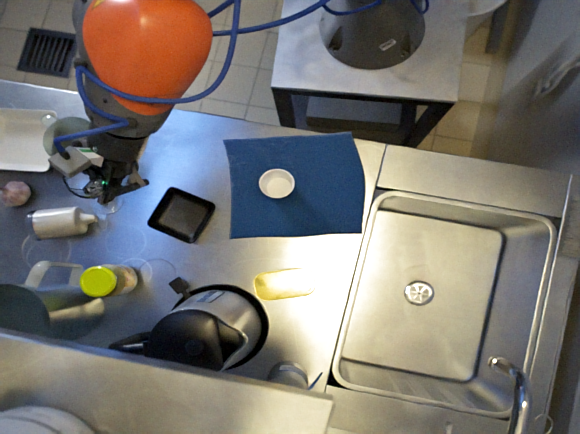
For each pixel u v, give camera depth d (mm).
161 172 918
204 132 923
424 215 1091
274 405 358
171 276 895
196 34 492
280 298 802
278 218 897
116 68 496
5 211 925
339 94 1129
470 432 840
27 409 352
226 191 908
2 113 924
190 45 495
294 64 1120
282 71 1119
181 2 477
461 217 1018
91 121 584
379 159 901
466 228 1097
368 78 1107
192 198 901
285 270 807
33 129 938
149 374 365
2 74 1923
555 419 901
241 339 681
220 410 360
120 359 368
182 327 663
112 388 365
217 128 923
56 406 366
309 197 899
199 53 512
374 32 986
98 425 363
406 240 1100
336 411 854
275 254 891
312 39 1124
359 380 898
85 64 515
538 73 1448
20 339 373
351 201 893
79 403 365
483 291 1079
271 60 1876
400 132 1597
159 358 661
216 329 665
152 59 485
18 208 924
